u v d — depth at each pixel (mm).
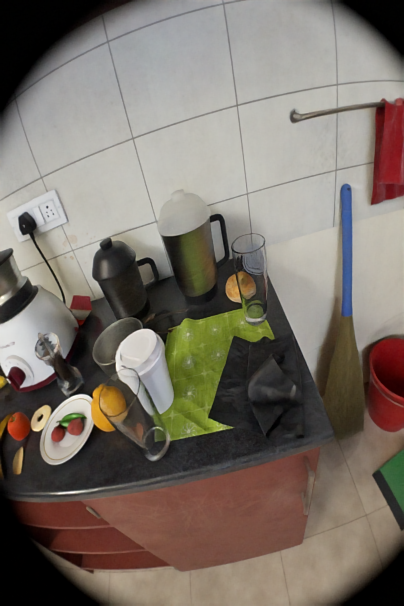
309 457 434
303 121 643
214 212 742
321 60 569
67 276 782
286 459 424
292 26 526
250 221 770
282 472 450
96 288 818
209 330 596
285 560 865
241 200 734
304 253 860
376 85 604
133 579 900
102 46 501
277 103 615
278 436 372
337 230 830
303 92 606
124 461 411
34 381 539
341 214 793
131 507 461
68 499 391
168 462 397
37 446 461
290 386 418
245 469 422
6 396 585
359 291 977
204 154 659
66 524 581
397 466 978
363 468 1022
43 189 640
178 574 898
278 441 383
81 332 698
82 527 577
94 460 422
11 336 499
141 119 597
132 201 696
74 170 631
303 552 869
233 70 567
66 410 500
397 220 835
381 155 634
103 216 705
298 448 376
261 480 456
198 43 530
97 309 781
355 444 1103
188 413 453
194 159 663
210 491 454
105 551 716
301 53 559
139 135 615
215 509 507
